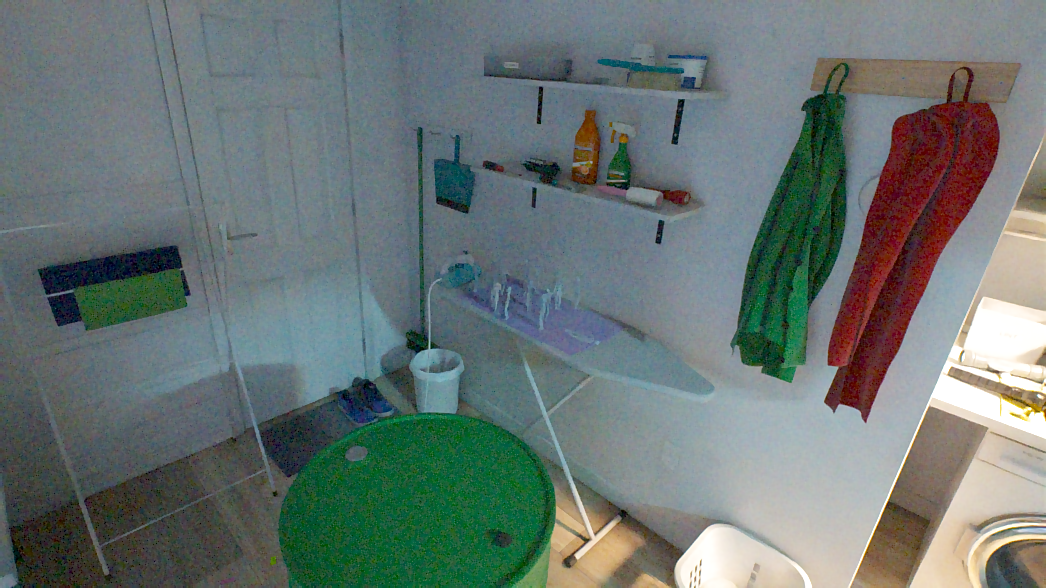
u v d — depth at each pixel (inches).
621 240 77.62
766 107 59.22
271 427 106.46
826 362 61.45
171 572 76.62
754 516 73.31
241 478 93.94
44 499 84.28
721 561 75.78
